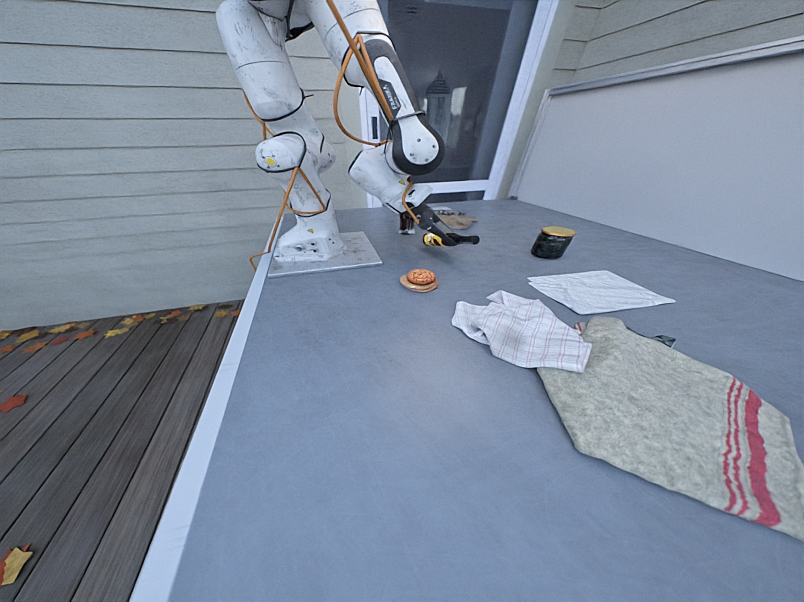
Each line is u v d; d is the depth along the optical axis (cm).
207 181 124.2
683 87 72.8
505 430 31.2
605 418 29.4
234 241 150.0
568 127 106.9
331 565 21.5
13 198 110.6
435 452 29.1
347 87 111.5
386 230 99.3
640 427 28.7
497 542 22.6
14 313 149.3
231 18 40.9
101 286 150.5
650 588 20.2
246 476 27.3
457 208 128.2
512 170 161.8
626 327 46.8
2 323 152.2
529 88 129.7
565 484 26.3
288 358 41.9
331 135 122.9
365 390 36.4
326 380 38.0
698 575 20.7
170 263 150.7
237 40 42.4
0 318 149.2
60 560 69.8
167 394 115.1
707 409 31.4
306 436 30.9
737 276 63.6
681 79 72.8
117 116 100.1
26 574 67.6
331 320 50.5
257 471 27.7
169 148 111.6
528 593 20.0
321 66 104.4
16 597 64.2
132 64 91.6
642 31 102.1
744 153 65.1
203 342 144.6
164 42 89.6
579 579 20.6
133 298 161.5
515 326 45.1
